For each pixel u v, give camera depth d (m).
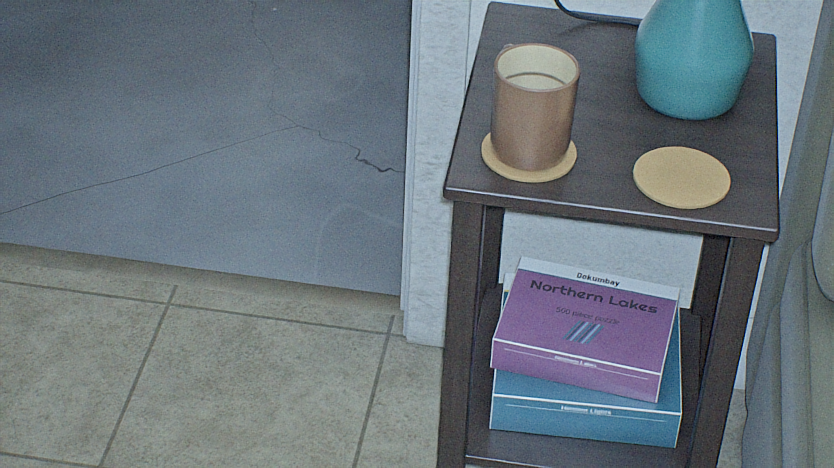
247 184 2.467
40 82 2.653
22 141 2.529
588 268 2.098
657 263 2.076
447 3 1.877
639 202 1.567
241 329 2.220
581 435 1.854
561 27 1.804
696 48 1.621
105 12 2.823
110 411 2.093
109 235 2.363
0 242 2.340
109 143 2.533
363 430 2.084
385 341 2.212
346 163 2.516
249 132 2.569
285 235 2.377
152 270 2.302
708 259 1.970
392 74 2.709
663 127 1.664
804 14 1.827
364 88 2.674
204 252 2.341
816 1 1.815
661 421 1.827
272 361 2.174
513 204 1.574
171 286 2.282
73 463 2.023
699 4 1.610
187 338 2.203
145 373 2.148
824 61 1.688
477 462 1.835
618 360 1.814
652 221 1.560
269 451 2.050
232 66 2.710
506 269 2.121
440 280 2.133
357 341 2.210
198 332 2.212
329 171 2.499
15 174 2.465
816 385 1.570
